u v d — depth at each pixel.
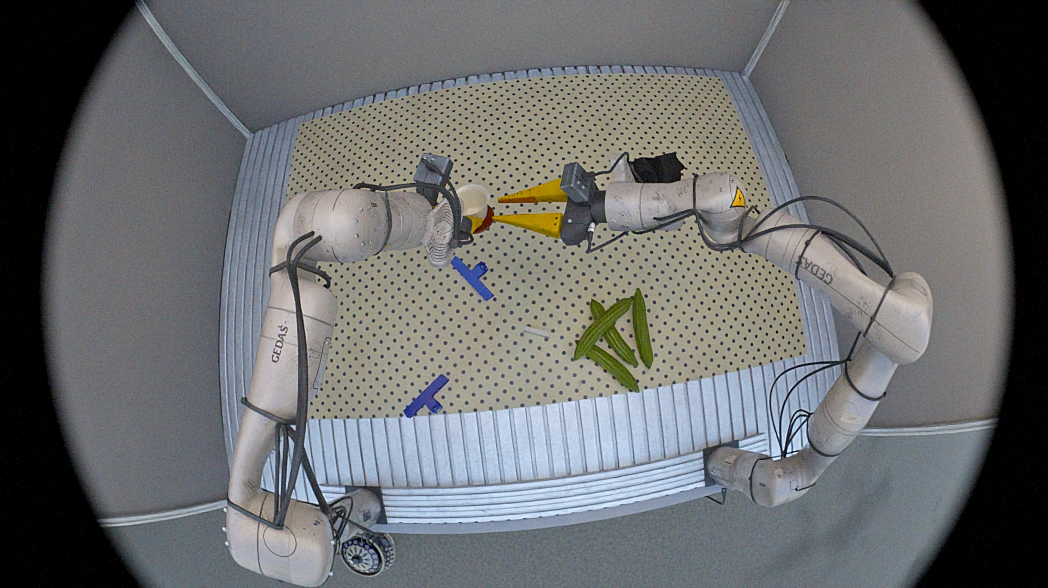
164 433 0.669
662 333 0.996
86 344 0.427
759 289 1.017
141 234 0.670
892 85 0.539
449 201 0.460
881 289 0.328
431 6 0.891
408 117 1.171
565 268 1.041
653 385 0.965
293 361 0.301
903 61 0.459
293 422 0.300
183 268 0.863
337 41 0.931
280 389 0.292
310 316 0.316
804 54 0.854
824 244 0.401
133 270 0.637
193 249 0.915
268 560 0.237
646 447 0.940
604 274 1.035
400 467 0.927
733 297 1.013
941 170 0.459
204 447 0.829
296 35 0.852
